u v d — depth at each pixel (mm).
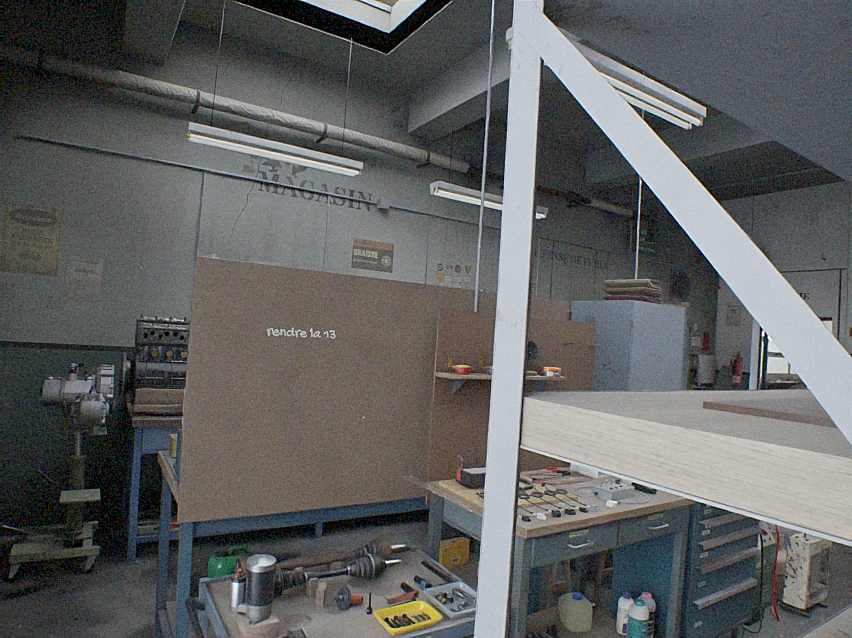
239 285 1935
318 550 3635
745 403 436
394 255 4901
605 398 467
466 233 5321
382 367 2242
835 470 248
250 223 4223
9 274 3396
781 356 8623
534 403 425
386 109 4843
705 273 7519
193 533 1910
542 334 2655
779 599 3228
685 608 2400
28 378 3457
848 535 241
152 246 3852
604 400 449
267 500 1993
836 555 4012
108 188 3696
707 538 2466
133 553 3202
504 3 3502
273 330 2002
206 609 1705
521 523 1852
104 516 3695
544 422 414
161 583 2349
